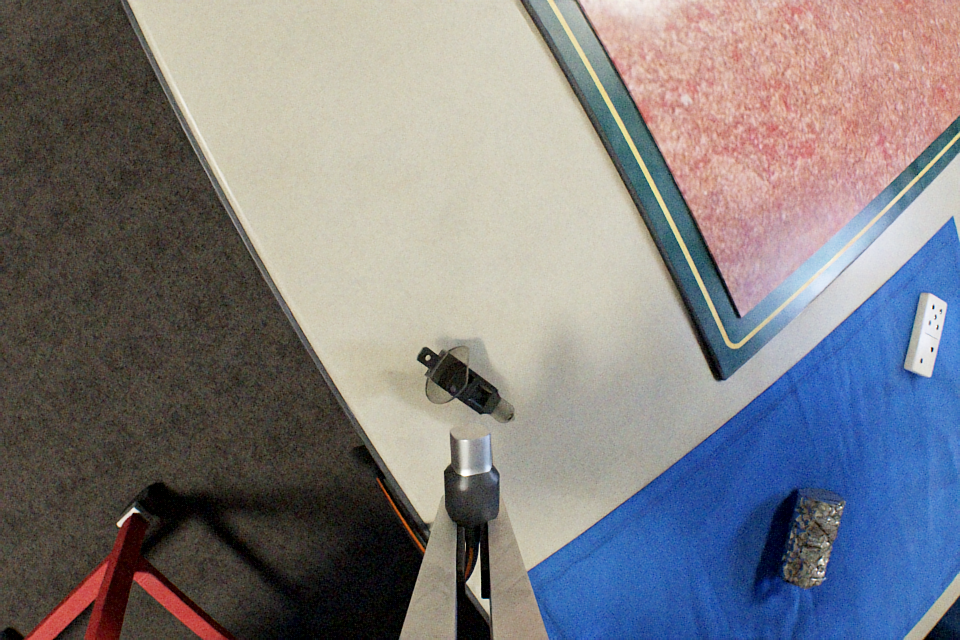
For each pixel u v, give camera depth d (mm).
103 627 543
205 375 927
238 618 976
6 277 805
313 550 1008
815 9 312
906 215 357
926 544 406
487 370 275
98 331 865
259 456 966
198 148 228
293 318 248
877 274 351
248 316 940
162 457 915
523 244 274
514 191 271
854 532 370
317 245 247
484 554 167
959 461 409
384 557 1050
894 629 409
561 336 285
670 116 286
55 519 860
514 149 269
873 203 340
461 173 262
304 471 992
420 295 262
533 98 269
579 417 292
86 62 810
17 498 836
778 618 355
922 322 360
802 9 308
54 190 819
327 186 245
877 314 353
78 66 807
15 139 786
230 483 954
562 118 274
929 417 386
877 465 370
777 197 312
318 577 1015
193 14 219
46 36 781
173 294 899
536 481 288
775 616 354
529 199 273
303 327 249
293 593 1004
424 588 151
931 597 423
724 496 326
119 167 850
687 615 328
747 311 312
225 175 232
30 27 769
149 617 924
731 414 322
